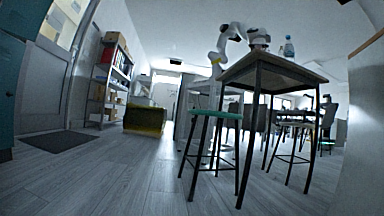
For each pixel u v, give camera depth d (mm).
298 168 1209
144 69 5791
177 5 2517
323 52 3015
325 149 2269
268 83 989
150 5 2514
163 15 2881
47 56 915
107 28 2043
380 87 248
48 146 733
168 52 5074
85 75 1746
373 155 256
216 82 1227
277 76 806
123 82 3285
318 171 1079
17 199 186
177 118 2121
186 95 1556
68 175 528
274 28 2761
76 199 392
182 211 524
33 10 301
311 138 912
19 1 198
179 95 2134
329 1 1428
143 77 4425
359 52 349
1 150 268
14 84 350
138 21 3116
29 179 325
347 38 2044
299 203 581
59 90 1227
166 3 2459
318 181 844
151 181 754
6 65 269
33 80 785
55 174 479
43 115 974
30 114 783
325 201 546
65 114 1377
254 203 623
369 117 306
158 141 1901
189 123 2057
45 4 354
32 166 422
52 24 842
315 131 705
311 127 853
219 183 856
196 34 3653
